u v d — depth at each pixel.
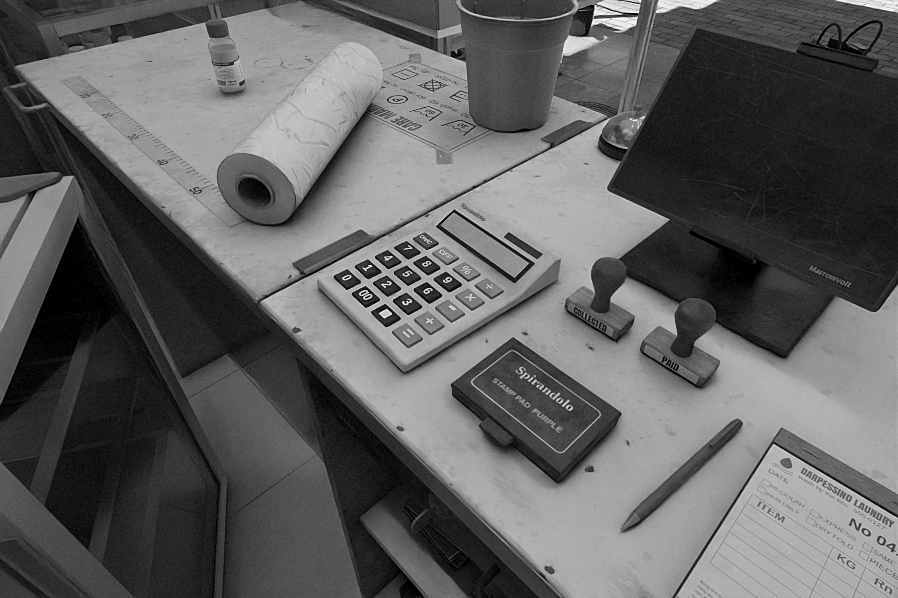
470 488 0.408
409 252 0.582
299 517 1.327
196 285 1.514
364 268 0.563
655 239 0.616
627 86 1.843
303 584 1.216
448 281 0.548
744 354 0.504
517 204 0.683
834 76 0.463
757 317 0.526
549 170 0.743
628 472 0.418
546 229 0.645
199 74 0.987
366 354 0.504
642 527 0.387
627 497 0.403
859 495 0.389
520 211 0.672
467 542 0.498
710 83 0.519
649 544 0.378
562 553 0.374
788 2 4.447
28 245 0.692
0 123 2.092
